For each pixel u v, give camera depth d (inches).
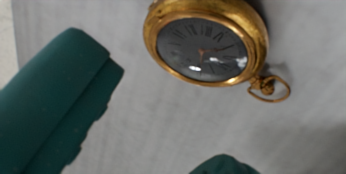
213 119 5.15
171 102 5.25
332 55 3.82
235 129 5.12
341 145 4.59
